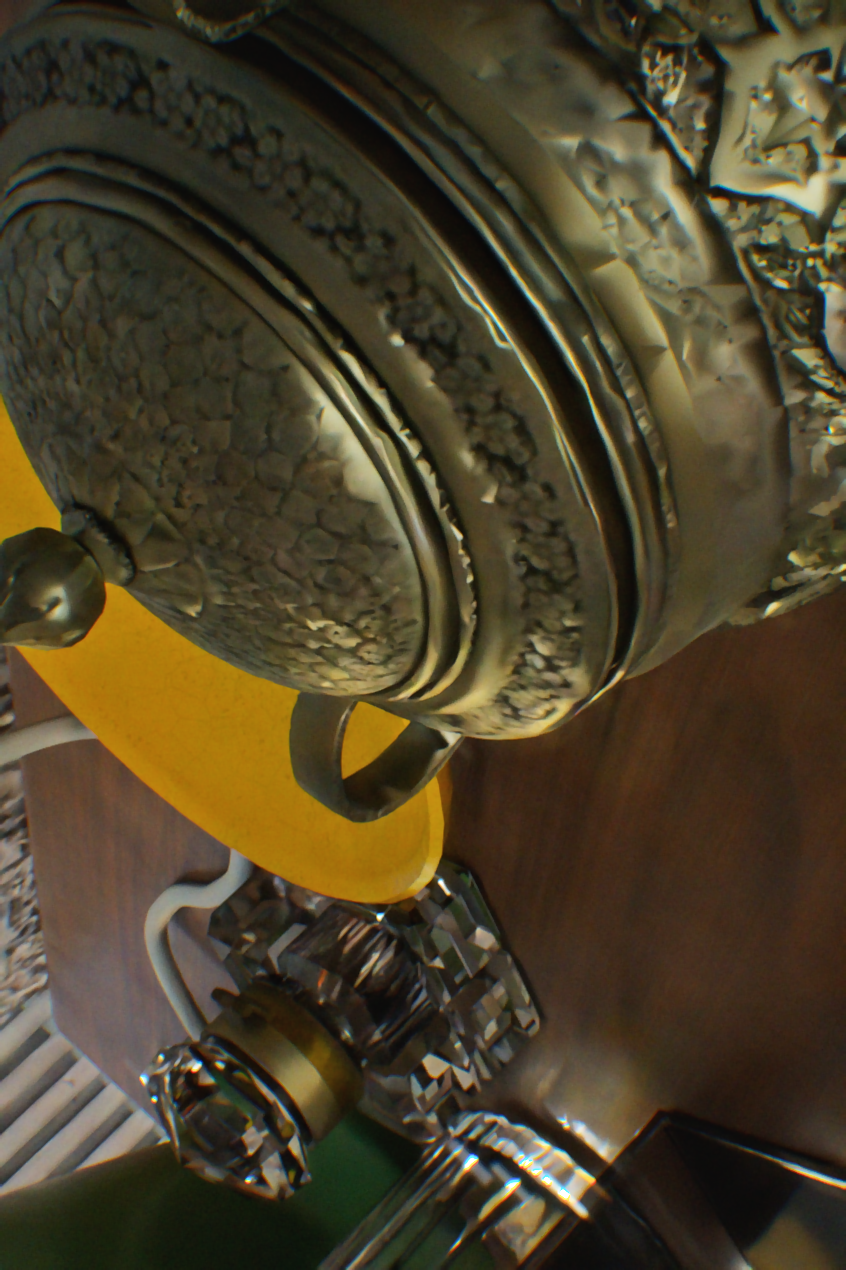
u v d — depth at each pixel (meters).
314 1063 0.502
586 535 0.210
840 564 0.240
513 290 0.202
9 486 0.496
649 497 0.213
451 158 0.200
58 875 0.733
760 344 0.212
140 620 0.507
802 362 0.215
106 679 0.513
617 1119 0.542
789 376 0.216
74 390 0.219
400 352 0.203
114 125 0.212
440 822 0.419
